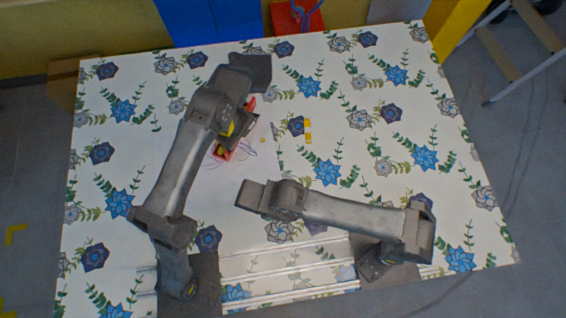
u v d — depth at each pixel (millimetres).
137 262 893
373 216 486
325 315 1642
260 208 568
